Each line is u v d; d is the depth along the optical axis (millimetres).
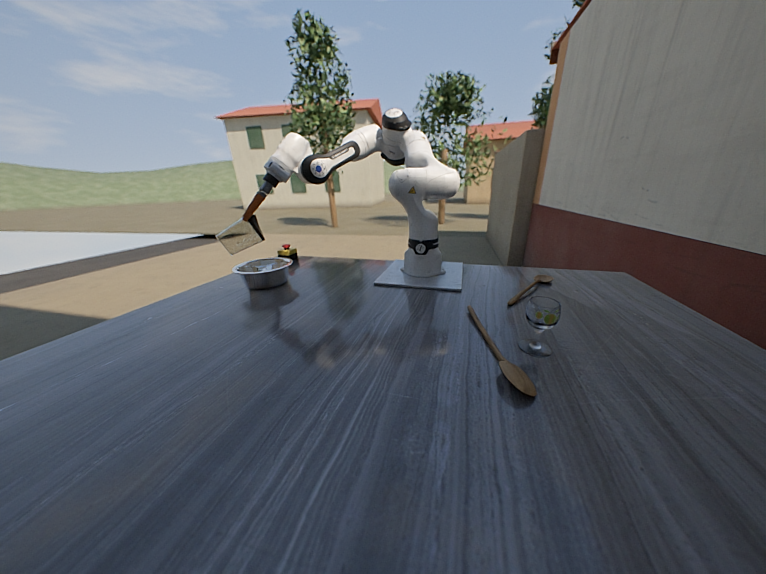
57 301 2928
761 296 789
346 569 231
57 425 386
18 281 4322
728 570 223
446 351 532
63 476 315
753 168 830
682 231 1075
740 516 258
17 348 2028
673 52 1173
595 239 1722
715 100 967
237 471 315
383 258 4291
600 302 725
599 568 227
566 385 433
